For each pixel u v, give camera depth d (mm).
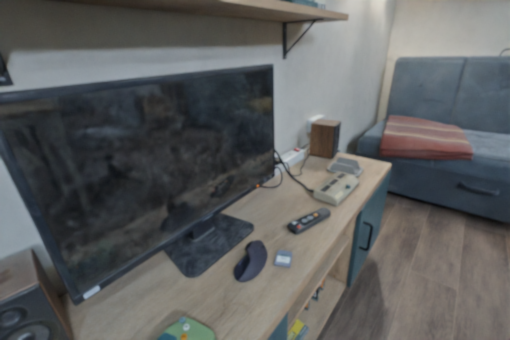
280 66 1090
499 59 1760
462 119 1970
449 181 1588
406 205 1767
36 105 366
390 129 1846
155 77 491
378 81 2298
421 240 1449
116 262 519
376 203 1073
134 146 492
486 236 1461
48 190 400
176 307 547
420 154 1611
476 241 1428
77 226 445
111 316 533
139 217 536
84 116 415
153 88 495
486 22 1870
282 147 1258
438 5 1998
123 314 536
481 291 1142
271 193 963
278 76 1096
